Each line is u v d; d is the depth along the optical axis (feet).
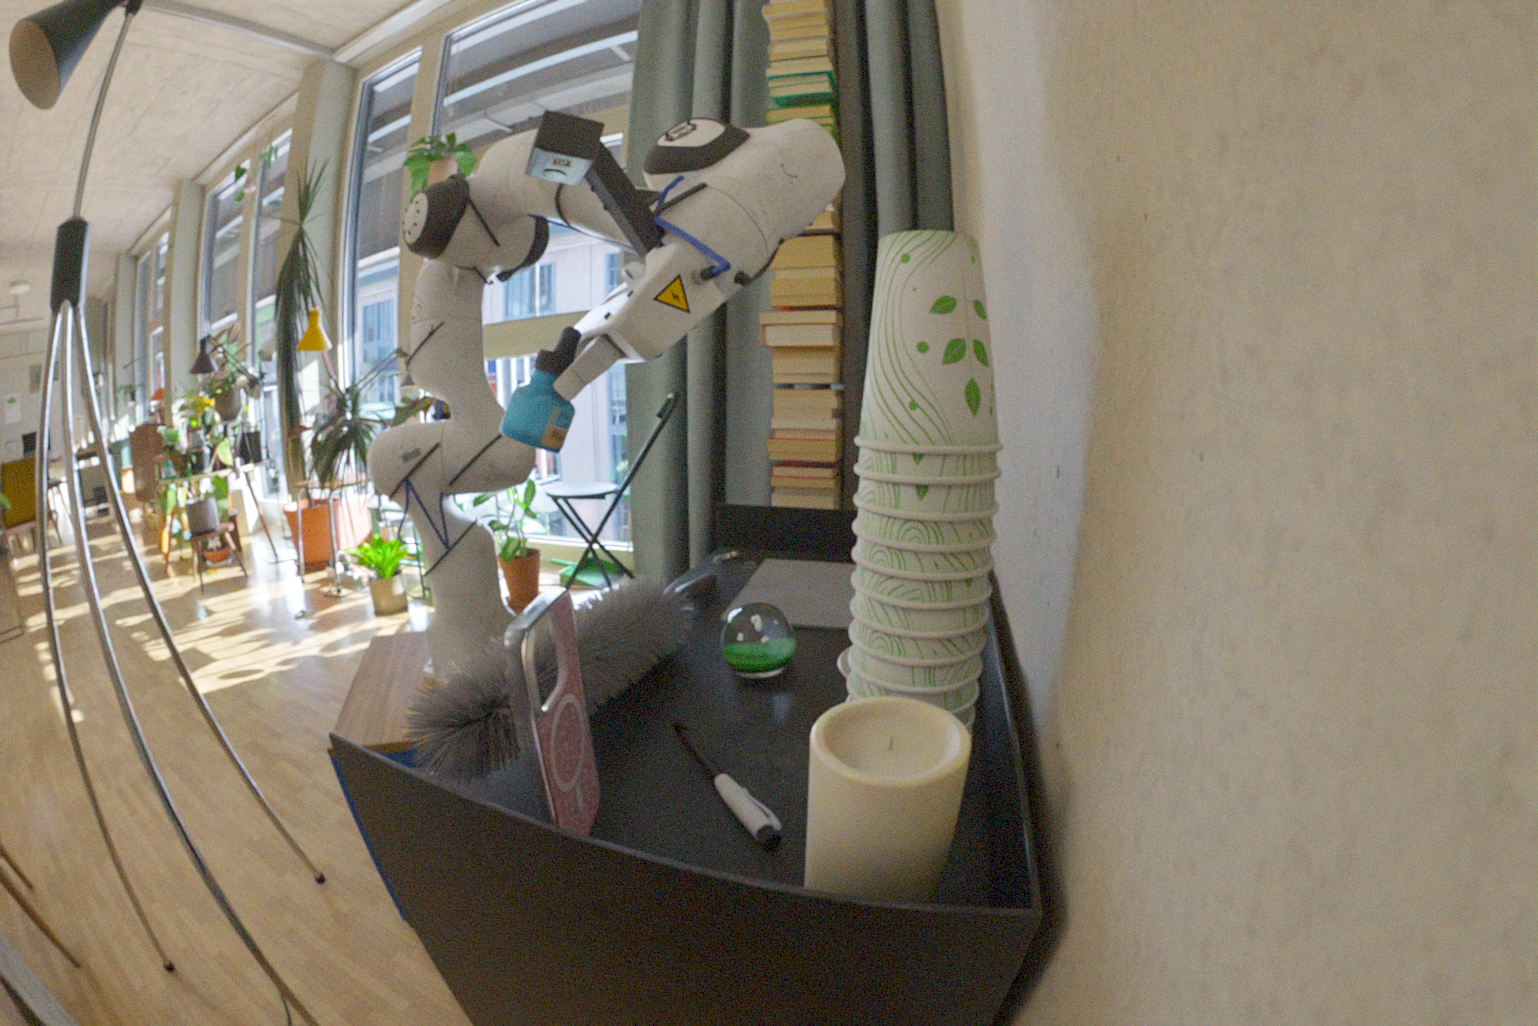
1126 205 0.577
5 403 9.905
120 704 1.109
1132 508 0.619
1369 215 0.170
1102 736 0.636
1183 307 0.454
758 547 3.042
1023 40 0.996
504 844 0.804
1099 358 0.759
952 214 5.381
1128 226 0.582
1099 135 0.631
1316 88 0.178
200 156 8.595
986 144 2.007
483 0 6.899
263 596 6.577
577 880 0.773
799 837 1.049
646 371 6.567
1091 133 0.665
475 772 1.024
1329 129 0.181
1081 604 0.821
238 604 6.192
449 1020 1.727
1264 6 0.190
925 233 0.859
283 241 8.074
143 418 13.934
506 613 2.753
